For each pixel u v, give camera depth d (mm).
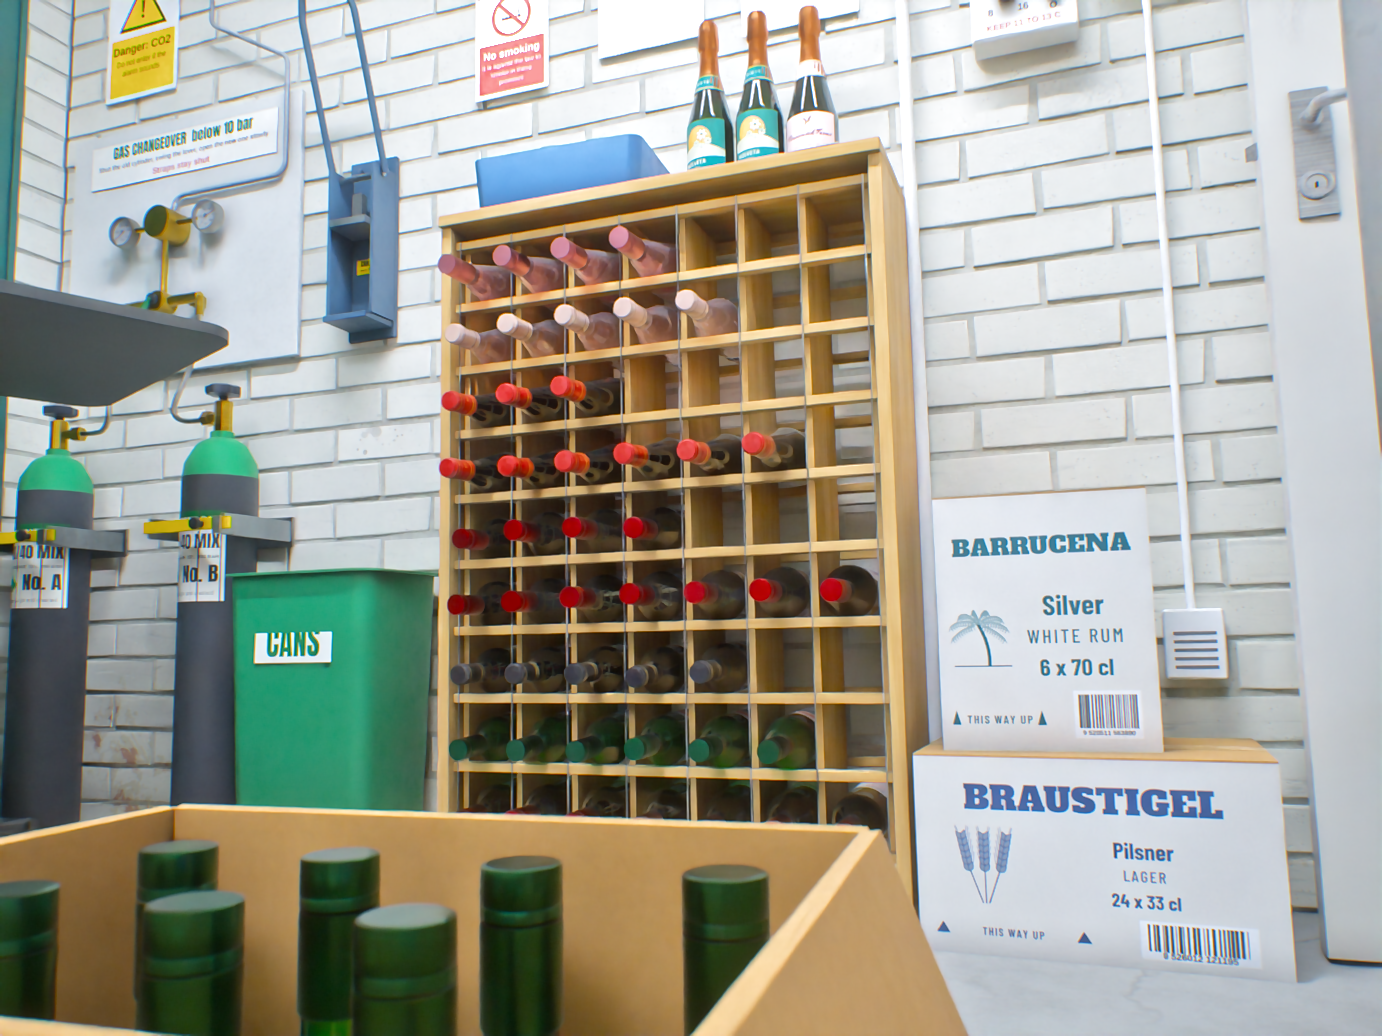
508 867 402
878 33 1816
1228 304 1581
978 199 1725
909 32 1760
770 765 1584
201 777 1952
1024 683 1369
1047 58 1709
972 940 1311
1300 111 1335
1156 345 1611
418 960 319
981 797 1323
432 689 1998
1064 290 1664
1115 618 1345
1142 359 1615
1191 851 1229
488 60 2079
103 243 2384
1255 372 1558
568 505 1850
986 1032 1050
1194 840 1229
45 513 2165
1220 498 1557
